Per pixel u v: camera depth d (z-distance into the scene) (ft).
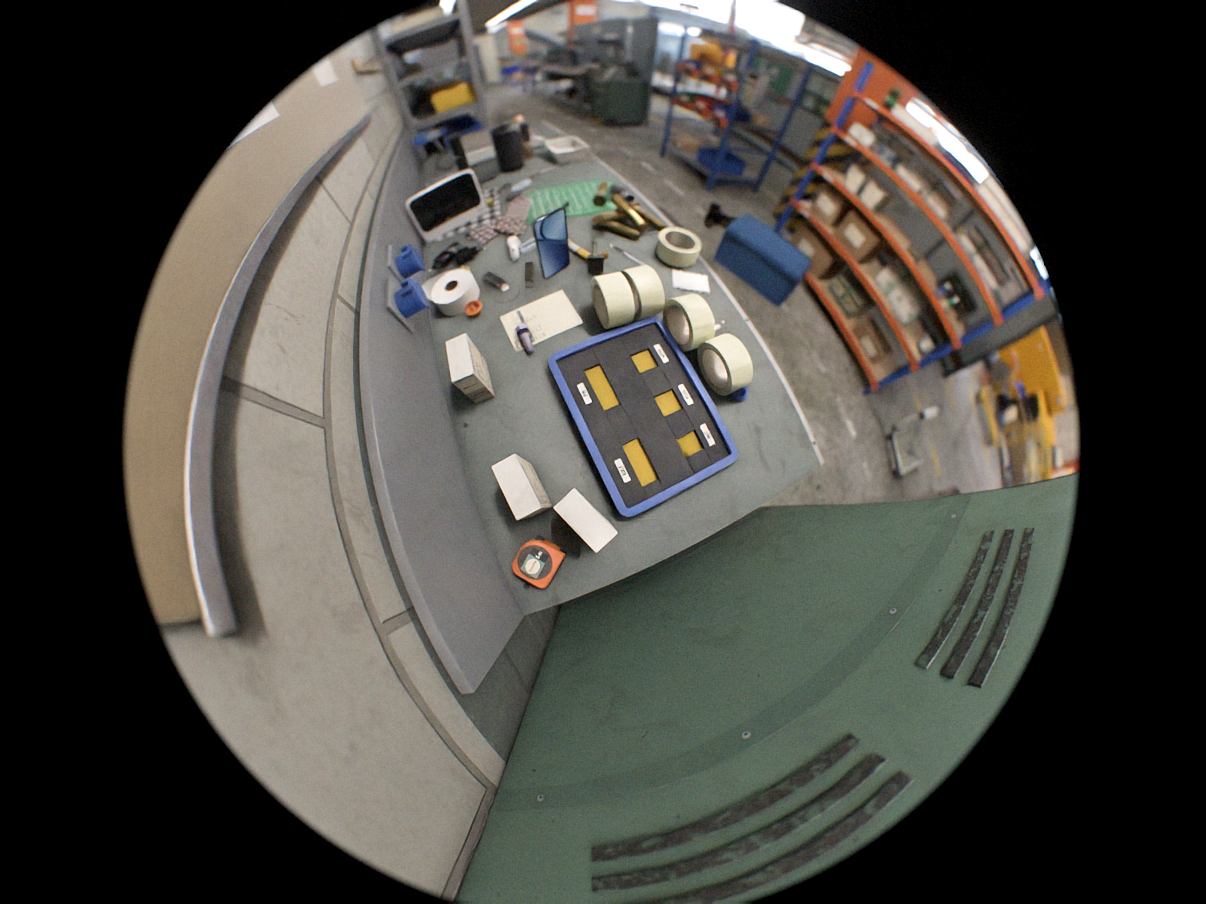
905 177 1.363
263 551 0.283
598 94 5.949
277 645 0.209
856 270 3.729
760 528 2.070
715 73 2.474
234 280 0.195
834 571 0.947
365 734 0.260
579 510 1.226
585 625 1.750
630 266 1.903
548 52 12.133
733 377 1.418
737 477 1.613
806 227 4.461
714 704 0.626
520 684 1.046
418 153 2.279
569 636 1.647
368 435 0.822
